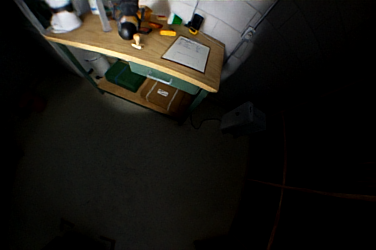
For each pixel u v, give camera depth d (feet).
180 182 3.256
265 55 1.921
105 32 0.863
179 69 1.203
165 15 1.522
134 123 3.206
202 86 1.343
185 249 2.224
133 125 3.173
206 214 3.148
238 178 4.241
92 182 1.921
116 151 2.665
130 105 3.295
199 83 1.299
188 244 2.367
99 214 1.623
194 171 3.585
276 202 2.465
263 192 3.255
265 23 1.207
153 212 2.489
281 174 2.898
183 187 3.233
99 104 2.728
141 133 3.226
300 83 2.073
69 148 1.787
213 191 3.600
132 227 1.952
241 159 4.613
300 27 0.891
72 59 1.048
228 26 1.582
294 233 5.334
